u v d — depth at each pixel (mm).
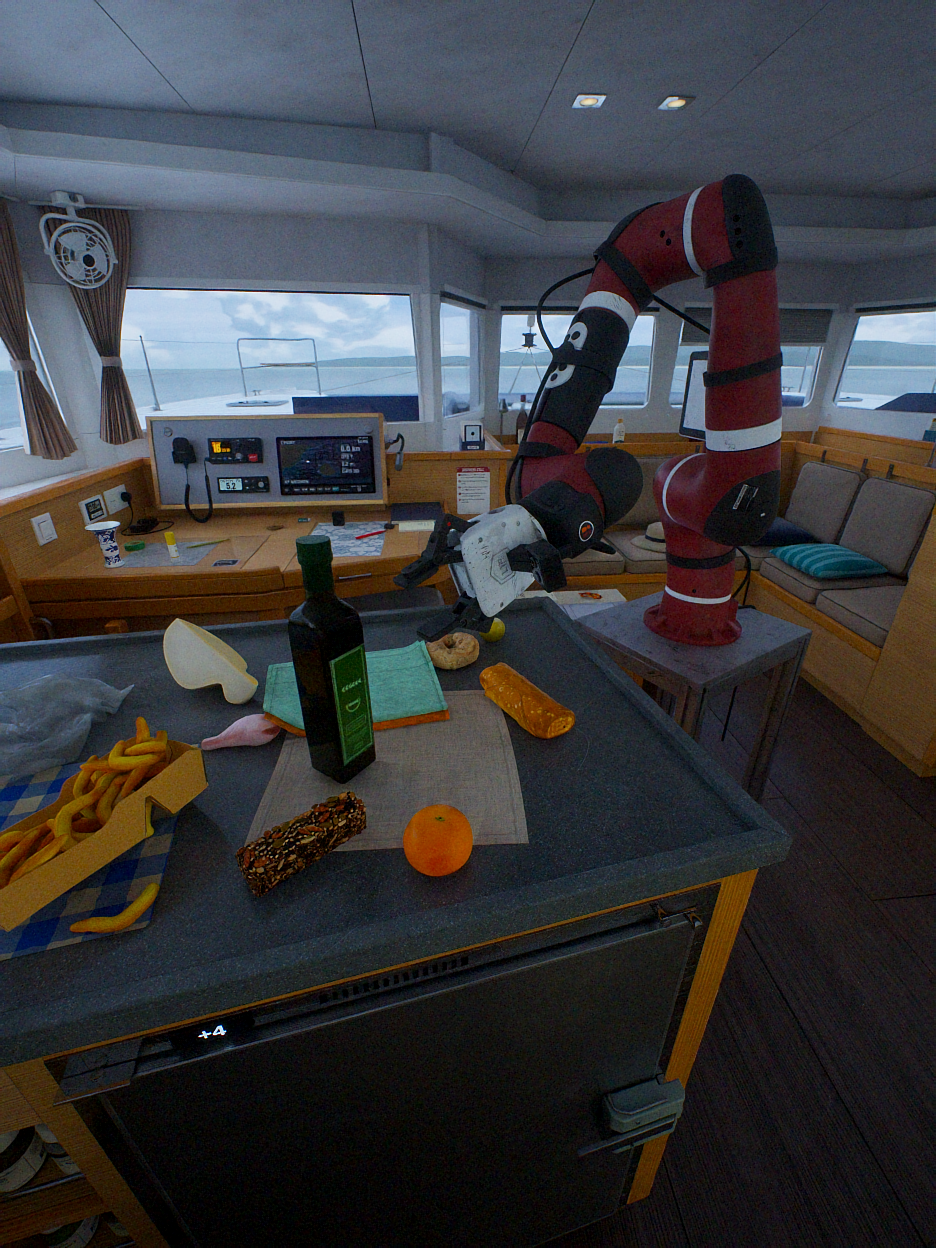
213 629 929
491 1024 515
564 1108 637
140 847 523
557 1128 656
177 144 1523
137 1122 439
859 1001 1244
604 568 2785
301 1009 447
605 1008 560
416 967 463
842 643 2230
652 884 485
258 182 1636
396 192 1740
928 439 2649
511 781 605
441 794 587
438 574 1840
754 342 727
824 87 1454
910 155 1920
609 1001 556
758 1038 1177
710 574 1090
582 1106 648
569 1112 645
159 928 448
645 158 1956
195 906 466
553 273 2852
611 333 772
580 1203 791
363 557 1754
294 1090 477
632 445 3146
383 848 521
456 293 2411
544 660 856
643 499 3187
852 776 1930
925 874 1555
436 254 2190
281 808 569
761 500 831
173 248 1965
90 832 510
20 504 1531
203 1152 481
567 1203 776
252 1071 449
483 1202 694
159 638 915
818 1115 1053
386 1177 594
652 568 2810
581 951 502
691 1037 672
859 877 1548
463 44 1232
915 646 1890
